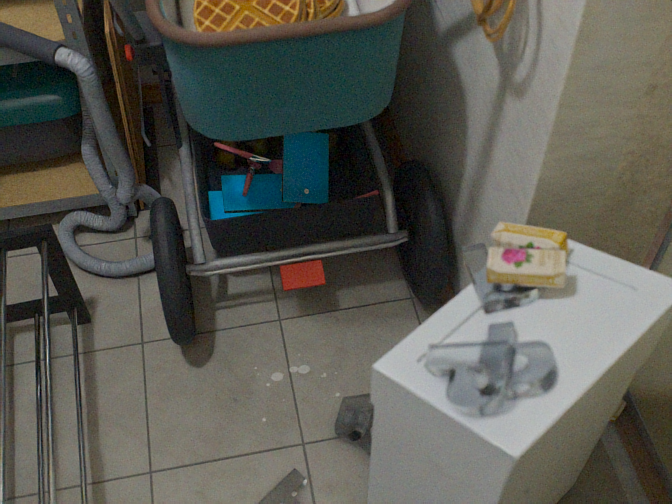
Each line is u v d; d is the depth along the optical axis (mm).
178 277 1559
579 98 1098
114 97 2123
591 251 1163
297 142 1840
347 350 1761
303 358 1750
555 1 1052
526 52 1174
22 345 1774
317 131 1914
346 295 1851
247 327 1800
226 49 1180
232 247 1764
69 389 1707
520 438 938
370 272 1891
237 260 1707
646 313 1044
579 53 1036
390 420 1145
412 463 1182
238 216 1683
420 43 1738
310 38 1194
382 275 1885
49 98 1800
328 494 1563
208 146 1976
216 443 1629
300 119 1324
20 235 1550
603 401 1139
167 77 2222
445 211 1752
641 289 1080
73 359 1656
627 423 1650
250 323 1806
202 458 1610
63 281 1680
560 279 1082
